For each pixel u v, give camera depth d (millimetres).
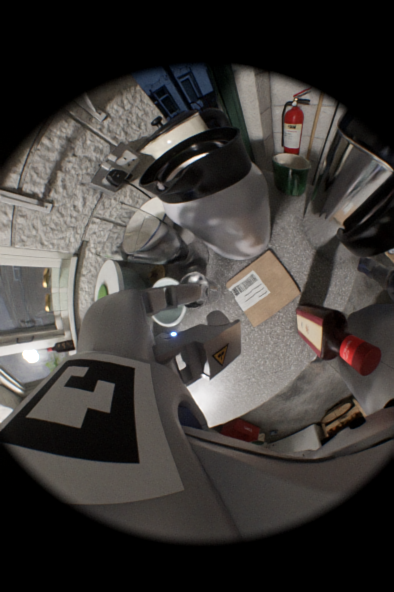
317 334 83
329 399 531
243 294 219
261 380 207
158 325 324
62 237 124
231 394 238
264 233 139
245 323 224
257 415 998
